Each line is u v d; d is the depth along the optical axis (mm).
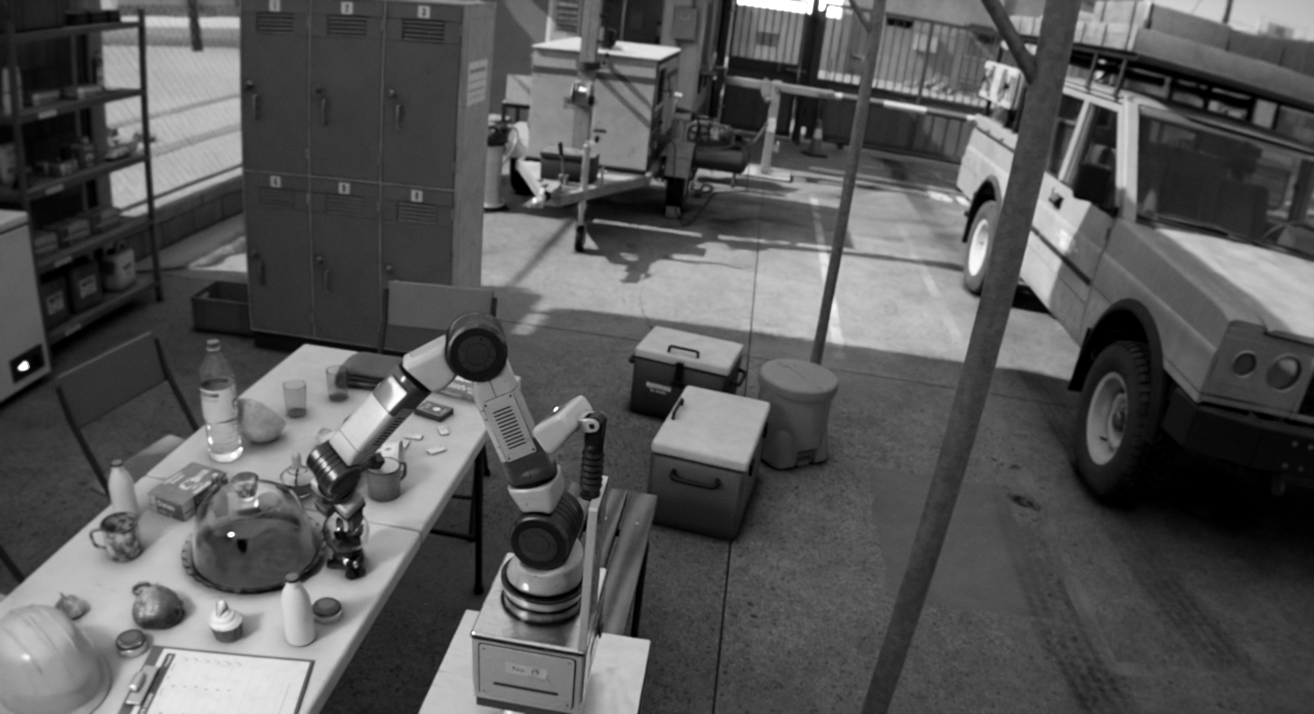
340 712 2385
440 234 4107
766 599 3124
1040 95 1397
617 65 6869
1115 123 5216
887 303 6385
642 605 3017
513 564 1604
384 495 2071
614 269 6332
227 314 4547
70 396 2286
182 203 5881
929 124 12658
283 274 4276
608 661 1845
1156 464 3693
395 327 4336
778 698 2675
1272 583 3511
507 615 1582
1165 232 4102
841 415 4575
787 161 11353
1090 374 4260
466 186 4144
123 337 4412
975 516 3799
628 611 2288
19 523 2874
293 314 4365
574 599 1626
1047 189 5371
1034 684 2827
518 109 9675
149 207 4661
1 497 2990
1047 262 5163
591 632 1579
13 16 3344
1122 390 4073
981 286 6655
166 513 1892
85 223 4233
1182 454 4639
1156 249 3776
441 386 1431
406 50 3753
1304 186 4952
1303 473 3168
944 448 1705
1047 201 5336
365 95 3856
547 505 1534
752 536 3479
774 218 8333
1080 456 4228
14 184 3681
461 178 4049
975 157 7267
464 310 3259
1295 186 5006
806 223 8314
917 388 5020
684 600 3069
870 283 6787
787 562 3345
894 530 3629
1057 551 3603
